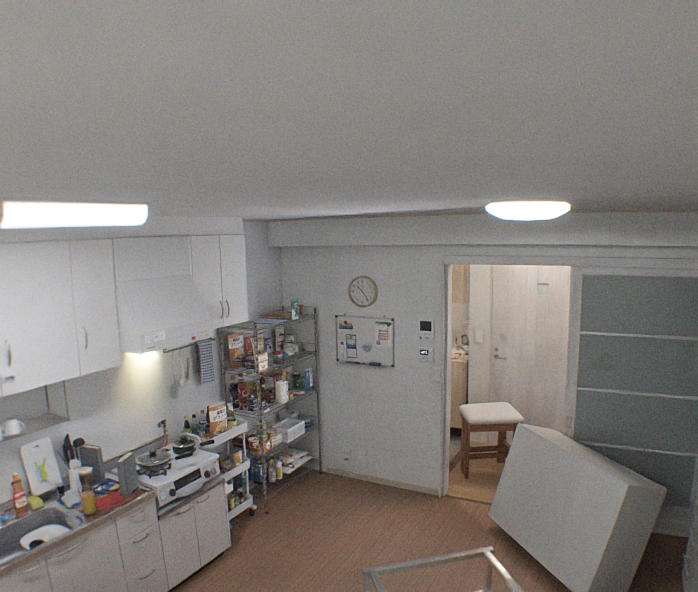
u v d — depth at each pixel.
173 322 3.063
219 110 0.631
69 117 0.605
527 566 3.354
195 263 3.427
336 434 4.875
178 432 3.836
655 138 0.813
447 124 0.751
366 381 4.648
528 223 3.629
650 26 0.358
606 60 0.444
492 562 2.362
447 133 0.820
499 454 4.728
